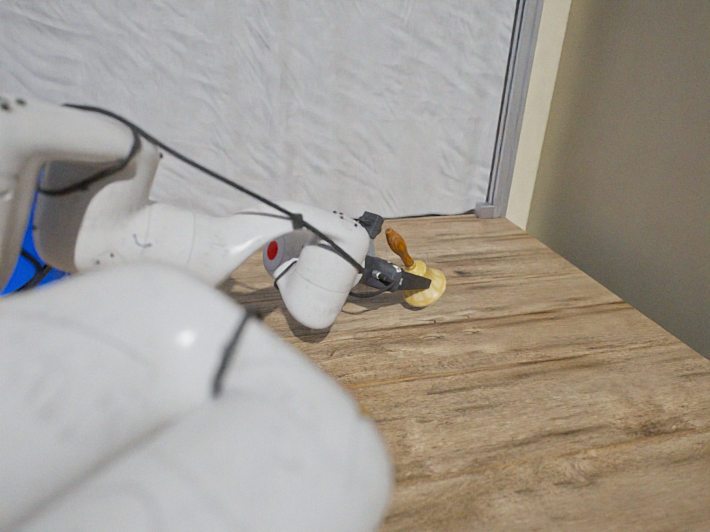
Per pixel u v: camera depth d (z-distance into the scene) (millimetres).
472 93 1147
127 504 141
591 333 775
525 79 1109
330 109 1087
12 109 290
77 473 189
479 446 555
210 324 218
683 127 864
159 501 143
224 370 196
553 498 494
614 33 1015
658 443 564
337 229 503
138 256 411
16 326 186
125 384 198
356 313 818
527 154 1314
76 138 323
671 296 916
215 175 407
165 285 226
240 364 203
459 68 1116
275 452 165
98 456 195
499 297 878
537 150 1315
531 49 1079
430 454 543
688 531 463
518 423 590
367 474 182
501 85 1162
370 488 182
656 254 945
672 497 498
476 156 1247
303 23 1005
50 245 384
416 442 559
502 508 482
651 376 678
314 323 544
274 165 1123
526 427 584
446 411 606
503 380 664
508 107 1145
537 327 788
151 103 1008
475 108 1170
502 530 461
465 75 1122
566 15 1160
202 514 142
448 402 622
